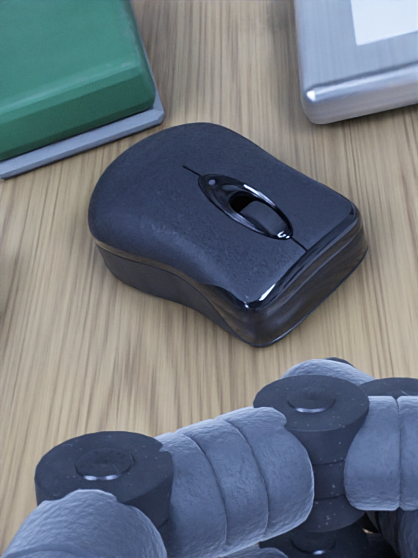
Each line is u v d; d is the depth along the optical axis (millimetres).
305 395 217
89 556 175
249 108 451
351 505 215
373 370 344
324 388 220
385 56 414
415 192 393
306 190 367
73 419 363
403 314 356
